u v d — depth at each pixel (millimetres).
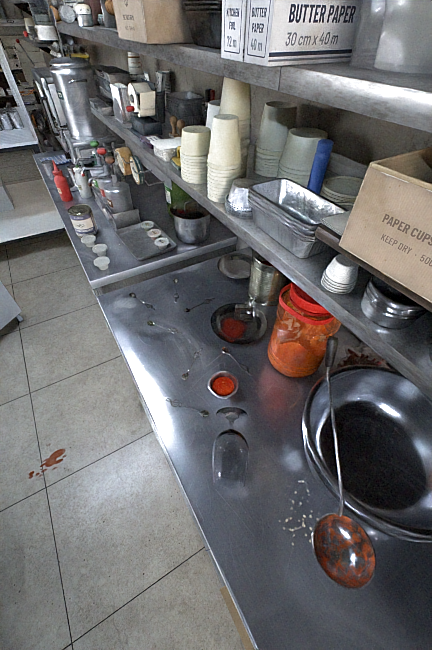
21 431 1579
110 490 1390
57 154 2108
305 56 399
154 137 1049
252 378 840
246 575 546
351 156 743
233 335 948
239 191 646
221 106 684
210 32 548
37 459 1482
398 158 371
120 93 1167
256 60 396
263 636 493
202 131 744
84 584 1162
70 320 2145
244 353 901
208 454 694
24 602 1125
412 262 354
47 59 4040
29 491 1383
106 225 1424
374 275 448
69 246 2813
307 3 359
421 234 333
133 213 1369
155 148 948
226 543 578
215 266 1206
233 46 421
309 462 605
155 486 1404
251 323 985
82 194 1608
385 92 308
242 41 403
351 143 730
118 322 983
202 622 1094
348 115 711
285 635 494
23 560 1210
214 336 946
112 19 1044
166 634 1072
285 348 763
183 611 1113
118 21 688
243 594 528
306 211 607
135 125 1134
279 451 701
